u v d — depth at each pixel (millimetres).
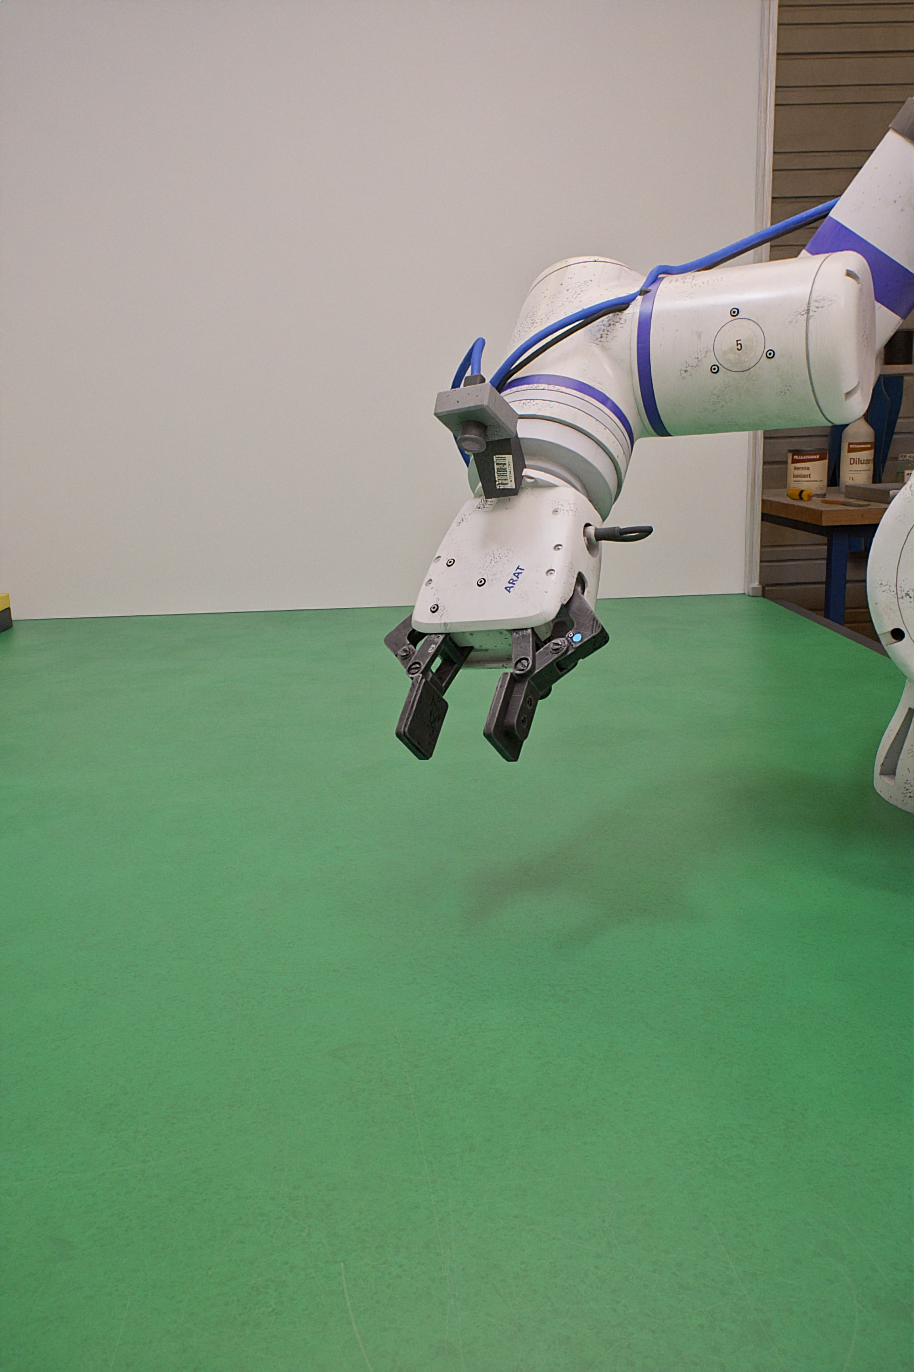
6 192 1678
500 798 881
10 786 952
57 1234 417
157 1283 391
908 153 719
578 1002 569
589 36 1662
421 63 1661
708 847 768
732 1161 445
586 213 1716
